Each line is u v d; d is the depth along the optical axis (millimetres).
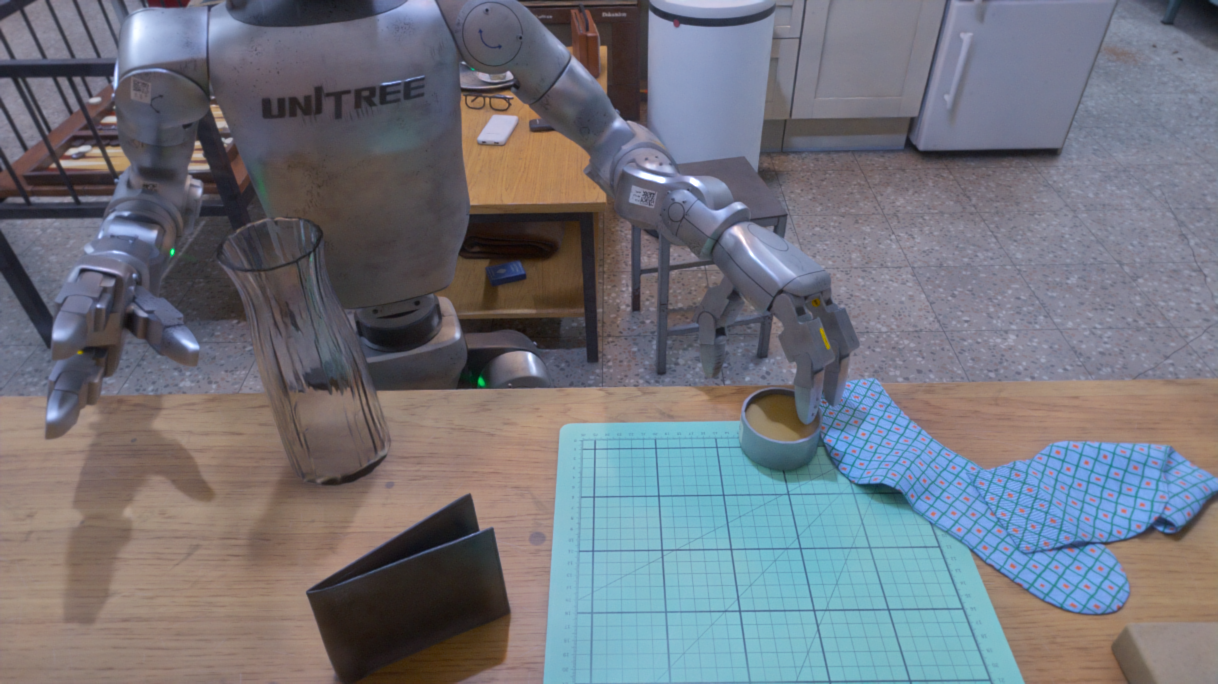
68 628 543
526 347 986
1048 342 2066
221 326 2181
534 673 512
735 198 1825
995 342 2070
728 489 621
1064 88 2661
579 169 1819
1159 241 2416
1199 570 561
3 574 577
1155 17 3930
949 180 2727
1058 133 2764
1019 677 502
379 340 888
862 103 2734
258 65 658
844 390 704
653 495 618
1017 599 546
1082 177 2725
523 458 653
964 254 2382
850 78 2685
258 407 704
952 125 2743
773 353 2053
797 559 571
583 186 1758
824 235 2477
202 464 654
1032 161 2820
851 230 2496
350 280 800
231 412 700
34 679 515
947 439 660
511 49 727
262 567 577
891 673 505
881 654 515
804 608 541
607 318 2177
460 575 501
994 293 2232
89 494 632
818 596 548
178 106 682
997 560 568
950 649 517
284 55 659
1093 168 2772
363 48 673
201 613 549
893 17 2558
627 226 2538
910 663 510
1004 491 612
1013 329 2109
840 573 561
